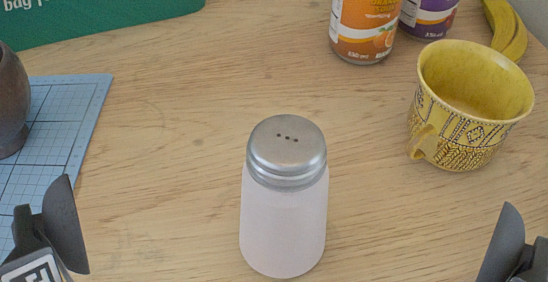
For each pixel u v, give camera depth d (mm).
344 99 379
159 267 272
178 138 346
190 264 274
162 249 281
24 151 330
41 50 428
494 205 306
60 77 393
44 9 401
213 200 308
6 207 293
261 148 198
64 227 134
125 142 342
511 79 308
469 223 296
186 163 329
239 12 472
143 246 281
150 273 269
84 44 433
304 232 229
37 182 310
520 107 289
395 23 378
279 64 410
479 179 323
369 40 381
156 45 430
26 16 400
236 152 337
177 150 338
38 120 354
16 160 324
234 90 385
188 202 306
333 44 407
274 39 437
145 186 314
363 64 410
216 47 427
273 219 217
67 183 141
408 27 429
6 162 322
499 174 326
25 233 124
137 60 413
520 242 135
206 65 408
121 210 300
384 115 367
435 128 299
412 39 442
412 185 319
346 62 414
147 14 448
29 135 342
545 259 125
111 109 368
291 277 263
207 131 352
